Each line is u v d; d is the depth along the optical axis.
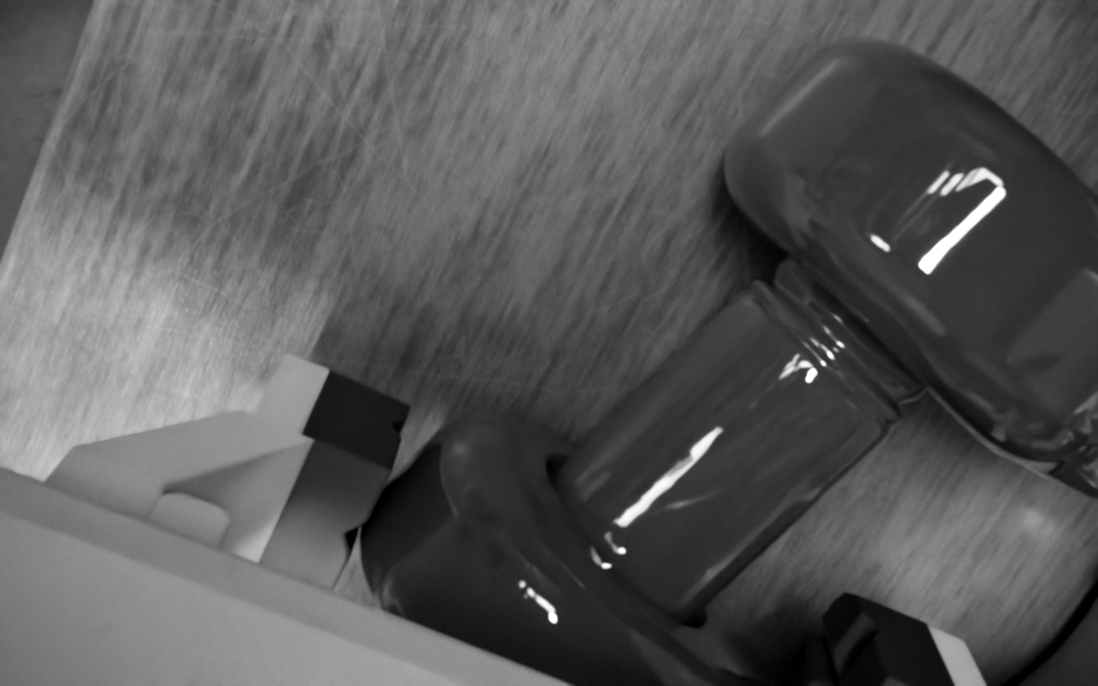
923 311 0.100
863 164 0.102
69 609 0.068
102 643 0.067
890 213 0.100
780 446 0.115
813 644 0.141
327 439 0.112
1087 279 0.099
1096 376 0.104
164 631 0.070
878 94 0.104
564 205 0.137
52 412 0.134
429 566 0.112
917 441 0.162
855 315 0.107
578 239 0.139
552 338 0.144
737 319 0.119
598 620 0.108
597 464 0.122
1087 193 0.100
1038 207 0.098
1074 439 0.111
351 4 0.123
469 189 0.134
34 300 0.129
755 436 0.115
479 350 0.142
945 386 0.105
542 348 0.144
